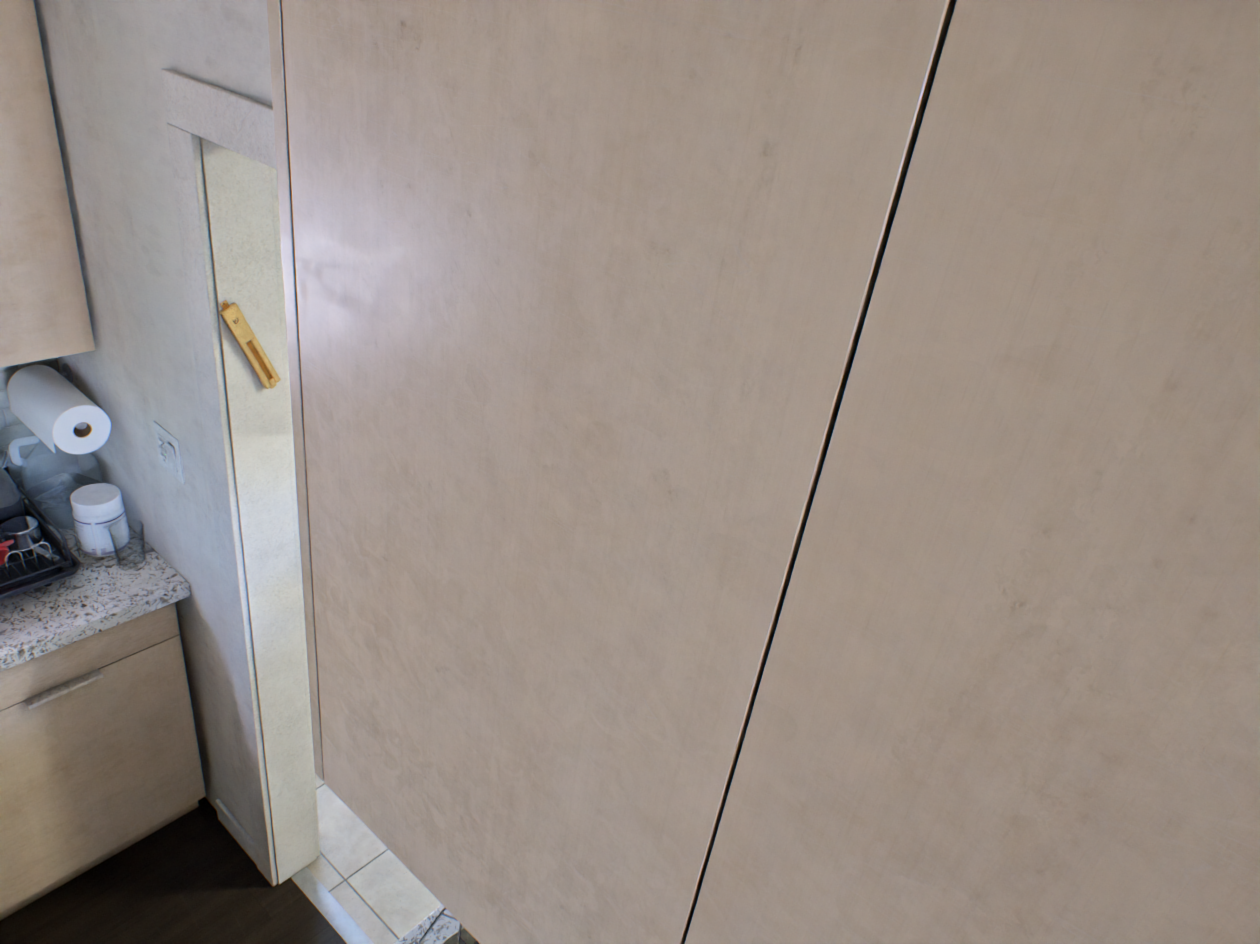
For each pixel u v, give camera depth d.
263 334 1.697
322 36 0.643
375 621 0.875
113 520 2.168
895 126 0.397
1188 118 0.326
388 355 0.715
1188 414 0.356
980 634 0.448
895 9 0.381
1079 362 0.377
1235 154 0.320
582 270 0.548
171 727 2.344
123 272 1.838
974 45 0.365
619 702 0.659
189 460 1.920
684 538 0.562
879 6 0.385
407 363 0.701
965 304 0.401
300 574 2.040
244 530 1.858
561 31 0.501
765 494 0.509
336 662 0.965
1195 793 0.402
